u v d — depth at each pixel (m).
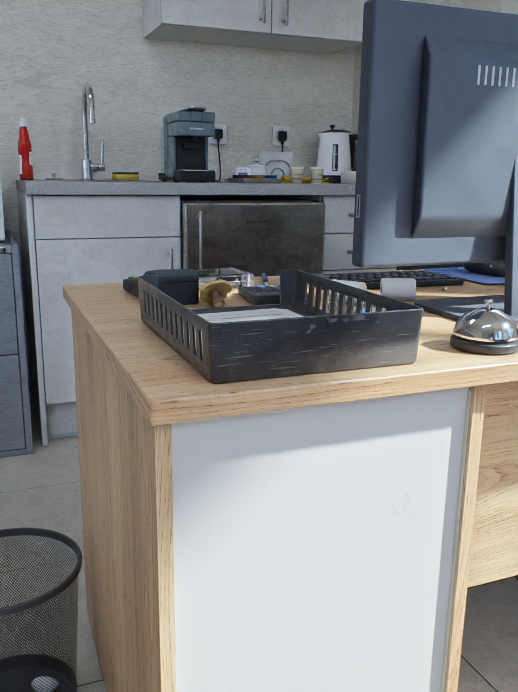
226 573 0.768
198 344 0.724
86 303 1.127
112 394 0.911
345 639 0.856
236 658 0.800
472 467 0.853
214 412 0.671
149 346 0.851
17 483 2.129
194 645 0.774
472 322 0.838
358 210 0.954
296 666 0.836
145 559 0.782
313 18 2.688
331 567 0.822
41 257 2.276
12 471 2.214
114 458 0.938
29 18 2.600
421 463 0.836
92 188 2.248
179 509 0.728
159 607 0.732
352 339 0.744
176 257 2.446
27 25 2.603
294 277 1.077
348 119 3.177
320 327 0.725
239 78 2.947
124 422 0.841
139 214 2.363
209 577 0.761
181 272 1.125
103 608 1.183
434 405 0.823
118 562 0.978
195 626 0.769
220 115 2.953
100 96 2.756
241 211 2.455
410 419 0.815
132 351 0.826
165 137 2.641
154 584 0.744
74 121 2.742
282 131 3.036
